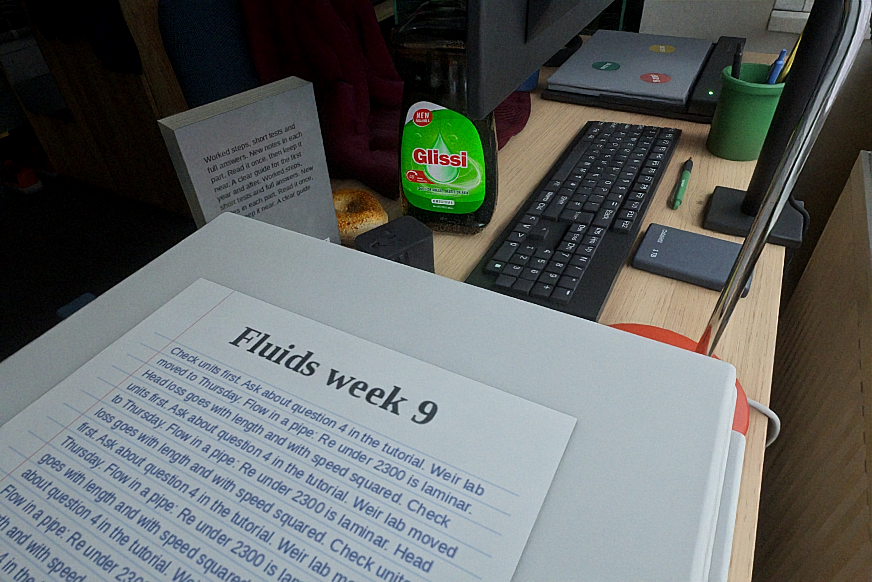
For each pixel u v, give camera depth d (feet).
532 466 0.678
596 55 3.361
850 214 2.614
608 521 0.626
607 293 1.729
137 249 6.459
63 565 0.610
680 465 0.676
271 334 0.878
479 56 1.261
